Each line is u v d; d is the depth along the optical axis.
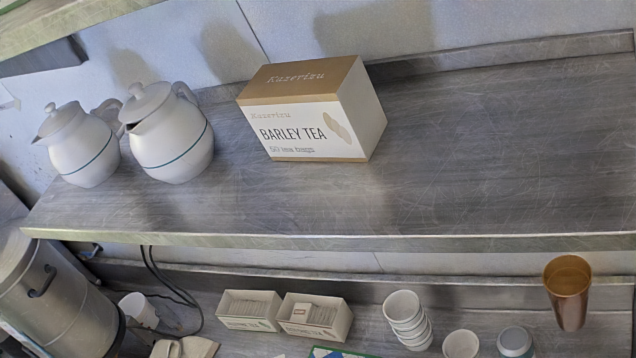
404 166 0.655
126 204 0.841
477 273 1.107
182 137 0.767
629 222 0.474
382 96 0.775
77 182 0.899
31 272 1.112
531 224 0.522
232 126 0.878
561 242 0.506
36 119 1.216
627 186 0.503
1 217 1.408
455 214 0.571
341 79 0.635
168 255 1.501
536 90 0.657
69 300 1.196
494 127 0.641
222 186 0.772
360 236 0.604
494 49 0.706
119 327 1.332
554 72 0.667
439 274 1.151
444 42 0.738
